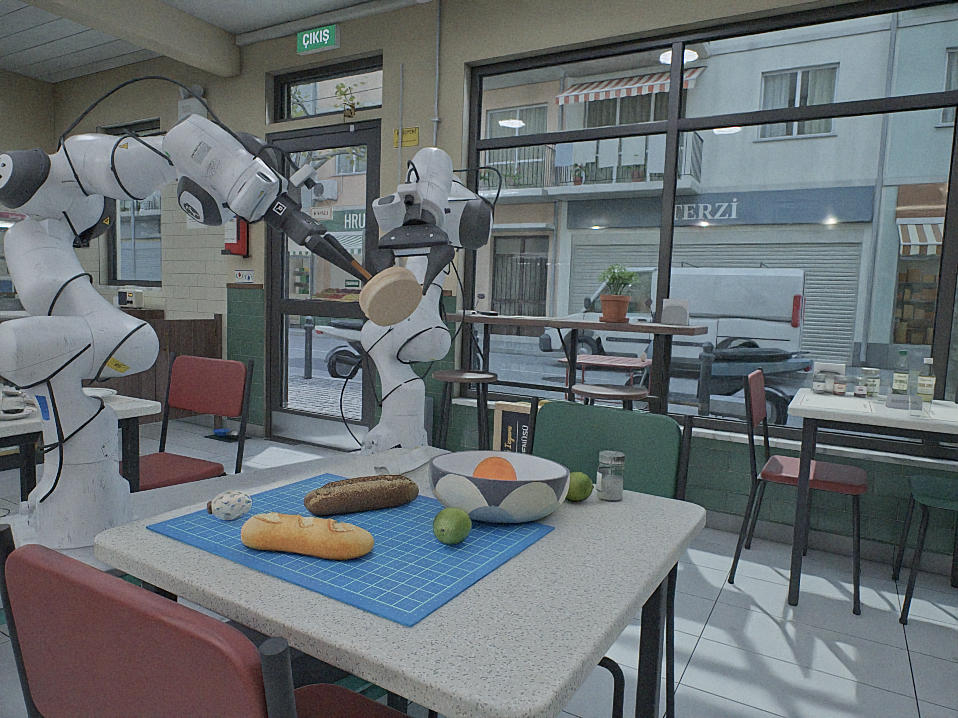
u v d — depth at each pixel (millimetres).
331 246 983
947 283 2692
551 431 1682
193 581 761
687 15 3066
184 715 532
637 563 861
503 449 3384
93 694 611
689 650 2032
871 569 2729
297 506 1027
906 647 2101
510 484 926
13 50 5025
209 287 4920
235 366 2347
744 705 1761
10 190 1106
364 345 1664
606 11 3259
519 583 787
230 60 4529
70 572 592
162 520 952
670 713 1553
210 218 1032
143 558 817
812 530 2930
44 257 1127
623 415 1585
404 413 1618
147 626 531
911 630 2215
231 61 4537
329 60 4208
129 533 898
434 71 3792
